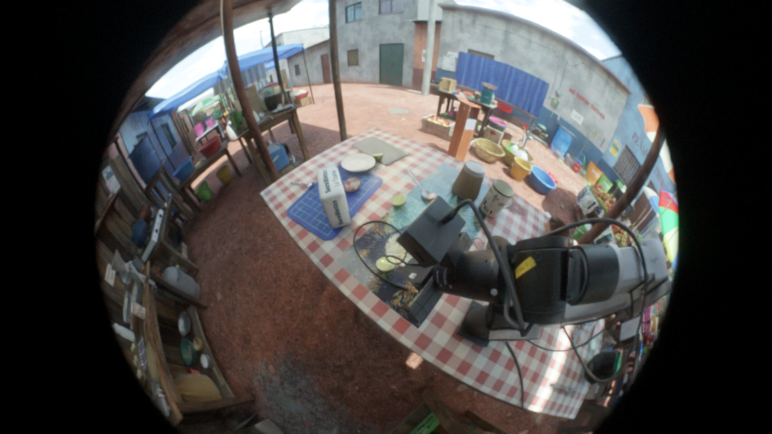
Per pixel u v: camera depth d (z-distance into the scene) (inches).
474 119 59.38
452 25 92.28
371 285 14.77
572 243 14.21
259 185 68.27
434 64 153.82
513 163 70.72
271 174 53.02
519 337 6.40
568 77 50.92
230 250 47.16
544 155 103.69
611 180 68.33
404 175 23.83
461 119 60.37
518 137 118.33
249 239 50.35
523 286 4.00
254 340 30.94
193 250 45.09
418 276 9.36
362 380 28.76
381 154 24.83
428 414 19.32
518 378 8.29
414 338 12.04
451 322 12.69
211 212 58.79
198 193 55.36
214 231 51.59
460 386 26.49
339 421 20.94
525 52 68.70
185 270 33.59
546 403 4.86
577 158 102.62
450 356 10.90
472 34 90.30
